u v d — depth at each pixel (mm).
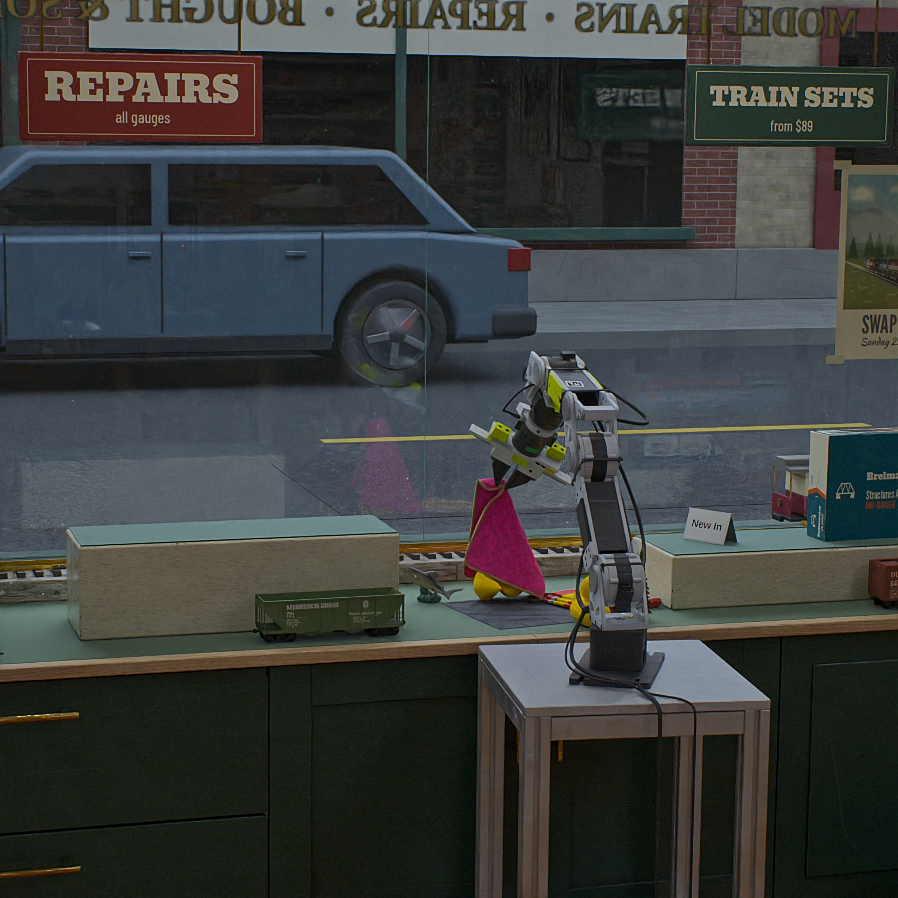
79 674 3603
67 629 3839
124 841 3685
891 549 4147
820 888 4065
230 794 3724
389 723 3794
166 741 3680
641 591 3572
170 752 3685
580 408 3668
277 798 3748
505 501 4070
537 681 3538
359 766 3790
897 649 4038
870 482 4182
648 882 3966
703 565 4044
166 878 3714
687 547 4096
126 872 3693
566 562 4330
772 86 4220
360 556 3870
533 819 3413
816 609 4065
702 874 4002
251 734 3719
